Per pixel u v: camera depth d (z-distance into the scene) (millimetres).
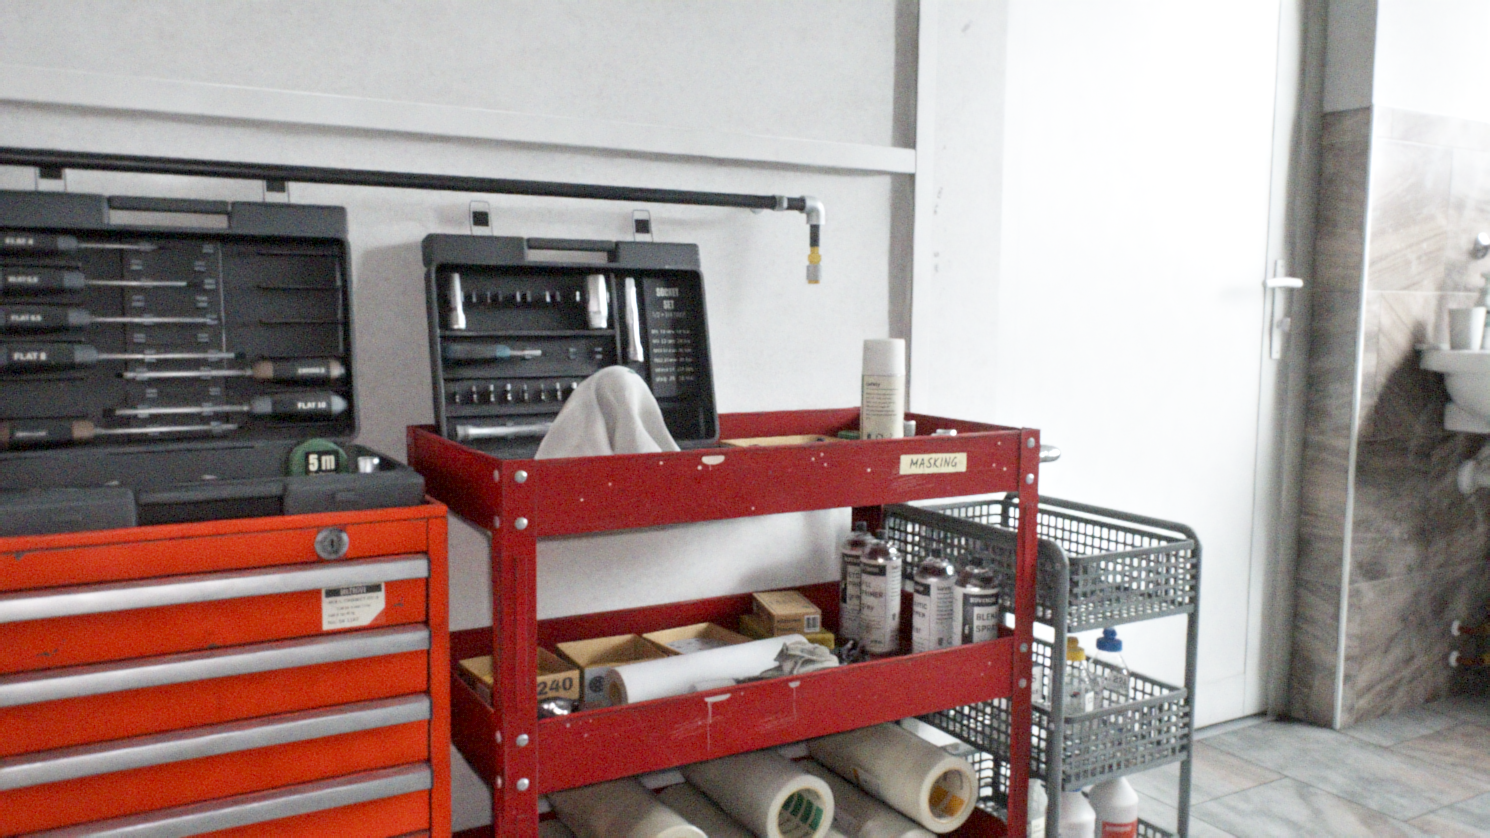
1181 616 2696
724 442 1815
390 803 1254
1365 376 2728
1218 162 2625
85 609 1073
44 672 1082
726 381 1888
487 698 1535
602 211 1757
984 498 2186
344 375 1529
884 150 1973
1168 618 2674
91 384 1407
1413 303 2798
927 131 2015
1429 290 2827
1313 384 2811
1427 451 2882
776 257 1915
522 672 1289
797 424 1913
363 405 1607
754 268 1896
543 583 1761
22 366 1346
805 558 1996
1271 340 2759
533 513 1282
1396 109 2701
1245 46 2636
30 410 1374
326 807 1198
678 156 1811
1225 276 2670
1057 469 2459
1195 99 2570
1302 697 2867
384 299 1608
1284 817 2311
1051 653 2064
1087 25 2392
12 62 1372
